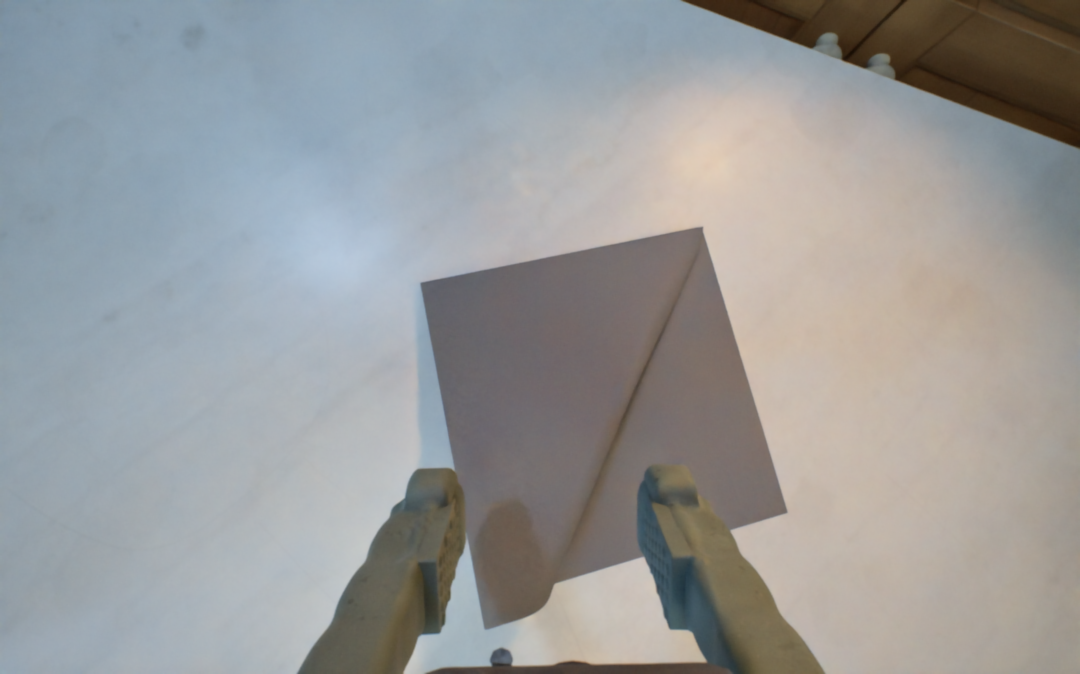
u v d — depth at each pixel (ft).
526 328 0.702
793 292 0.790
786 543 0.714
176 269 0.689
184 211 0.705
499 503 0.619
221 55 0.755
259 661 0.613
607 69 0.827
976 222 0.854
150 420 0.650
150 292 0.680
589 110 0.809
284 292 0.700
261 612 0.623
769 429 0.743
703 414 0.732
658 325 0.724
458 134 0.775
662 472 0.438
